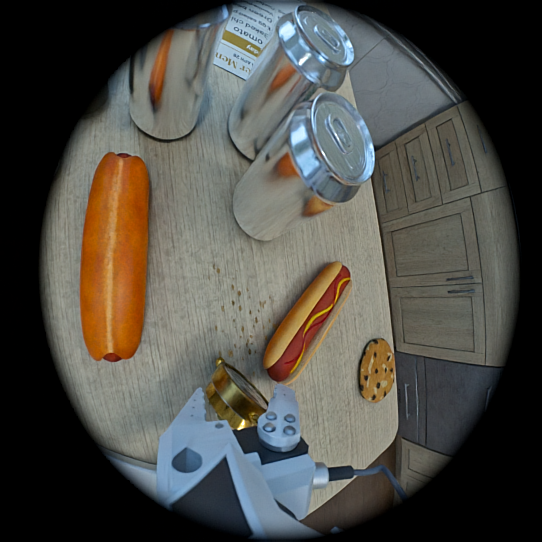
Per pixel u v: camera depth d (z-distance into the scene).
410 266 1.283
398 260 1.350
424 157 1.124
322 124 0.117
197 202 0.202
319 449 0.249
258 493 0.052
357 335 0.298
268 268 0.235
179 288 0.187
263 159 0.148
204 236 0.203
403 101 0.961
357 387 0.291
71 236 0.146
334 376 0.270
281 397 0.149
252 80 0.160
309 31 0.122
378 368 0.298
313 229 0.273
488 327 0.918
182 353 0.183
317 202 0.134
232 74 0.232
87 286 0.129
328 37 0.129
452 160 0.967
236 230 0.220
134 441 0.155
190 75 0.128
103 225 0.135
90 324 0.129
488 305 0.917
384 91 0.892
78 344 0.143
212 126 0.215
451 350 1.091
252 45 0.250
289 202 0.144
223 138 0.221
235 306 0.212
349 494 1.227
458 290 1.046
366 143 0.138
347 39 0.141
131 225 0.145
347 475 0.093
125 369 0.159
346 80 0.347
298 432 0.094
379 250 0.342
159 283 0.179
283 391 0.162
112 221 0.139
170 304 0.182
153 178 0.183
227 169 0.220
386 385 0.302
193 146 0.204
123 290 0.139
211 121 0.215
